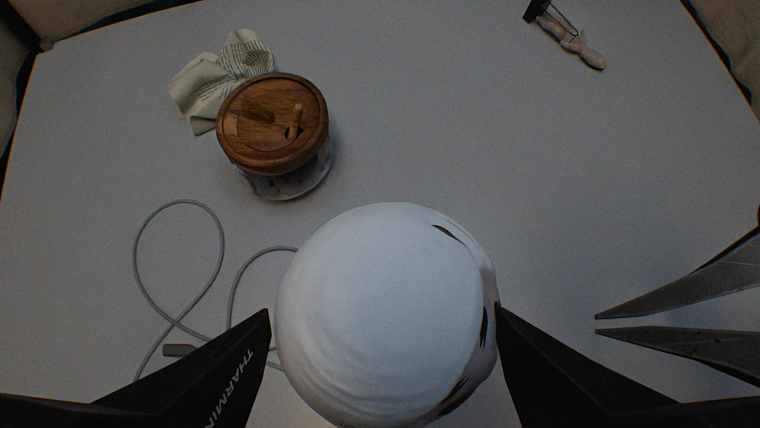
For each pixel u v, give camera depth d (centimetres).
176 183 49.7
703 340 9.1
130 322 43.1
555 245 45.5
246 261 45.2
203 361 8.8
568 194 47.9
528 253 45.2
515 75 54.9
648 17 60.2
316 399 10.0
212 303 43.9
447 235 10.7
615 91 53.9
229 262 45.7
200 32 59.8
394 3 60.8
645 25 59.4
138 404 6.9
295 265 11.2
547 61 55.9
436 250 10.1
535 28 58.5
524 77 54.8
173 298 44.2
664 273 43.6
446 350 9.2
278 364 41.3
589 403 7.0
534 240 45.8
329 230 11.3
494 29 58.4
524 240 45.8
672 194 47.5
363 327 9.2
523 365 9.8
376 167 49.8
